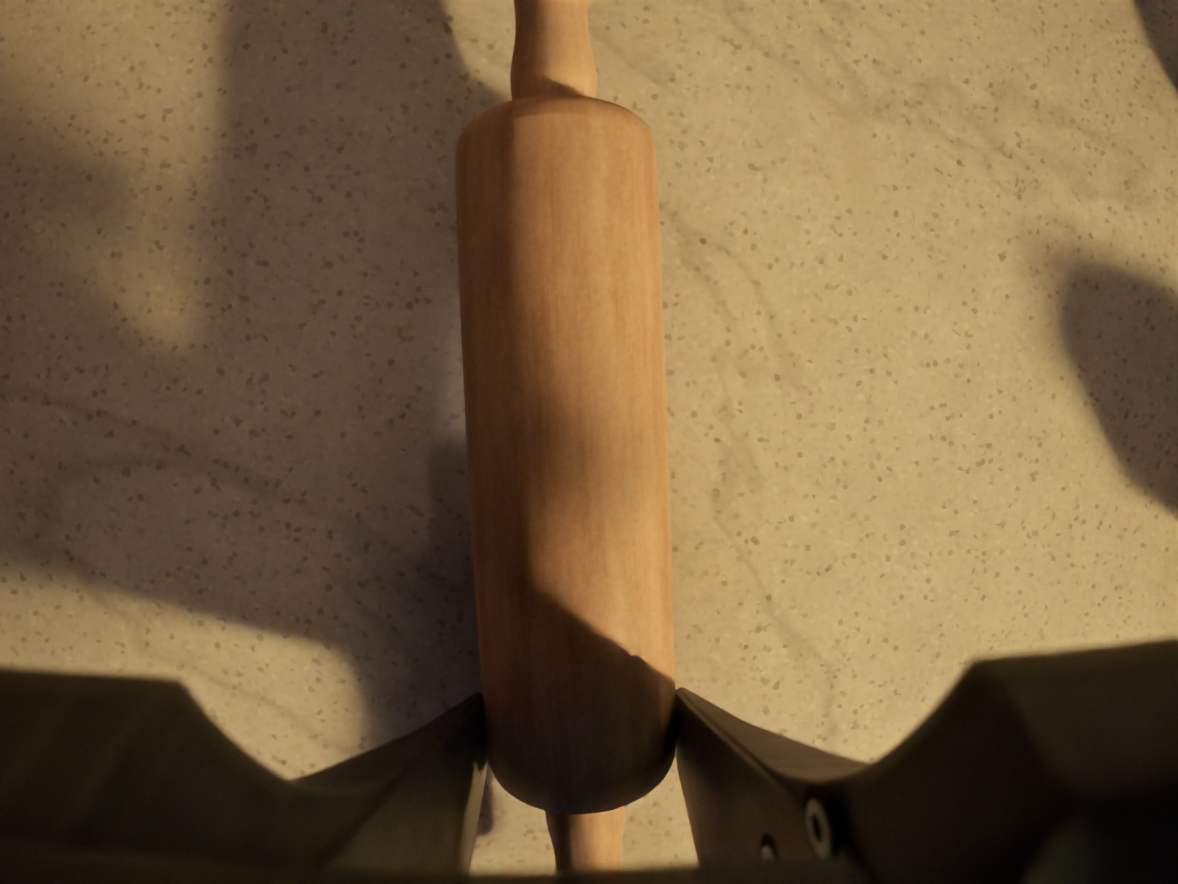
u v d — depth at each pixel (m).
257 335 0.144
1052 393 0.166
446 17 0.145
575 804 0.115
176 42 0.138
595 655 0.113
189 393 0.143
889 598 0.164
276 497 0.147
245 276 0.143
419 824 0.083
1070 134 0.163
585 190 0.109
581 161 0.109
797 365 0.158
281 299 0.145
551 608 0.113
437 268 0.148
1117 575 0.172
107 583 0.143
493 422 0.115
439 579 0.152
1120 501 0.170
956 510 0.165
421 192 0.147
